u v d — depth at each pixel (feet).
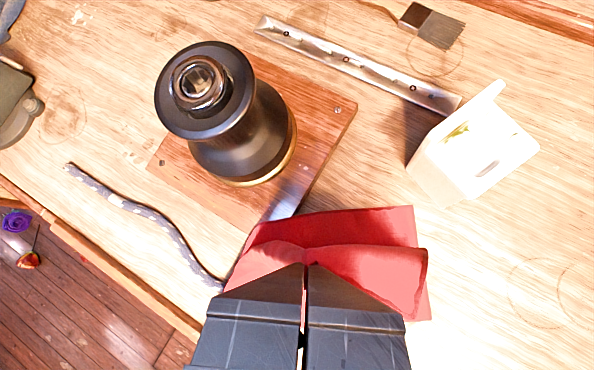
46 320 4.649
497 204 1.250
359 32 1.495
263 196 1.344
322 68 1.492
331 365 0.243
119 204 1.488
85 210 1.562
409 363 0.247
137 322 4.408
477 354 1.164
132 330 4.398
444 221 1.271
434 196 1.246
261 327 0.267
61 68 1.763
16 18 1.871
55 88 1.743
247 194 1.358
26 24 1.873
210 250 1.414
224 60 0.997
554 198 1.219
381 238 1.293
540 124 1.280
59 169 1.635
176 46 1.659
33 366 4.545
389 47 1.455
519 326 1.158
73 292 4.662
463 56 1.388
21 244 4.972
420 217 1.289
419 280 0.560
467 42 1.397
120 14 1.765
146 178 1.539
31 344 4.616
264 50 1.564
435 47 1.417
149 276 1.439
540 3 1.281
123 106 1.643
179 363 4.203
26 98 1.711
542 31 1.350
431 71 1.399
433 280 1.236
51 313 4.657
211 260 1.404
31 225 5.012
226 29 1.626
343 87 1.455
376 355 0.251
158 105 0.999
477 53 1.380
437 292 1.226
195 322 1.353
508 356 1.146
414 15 1.412
